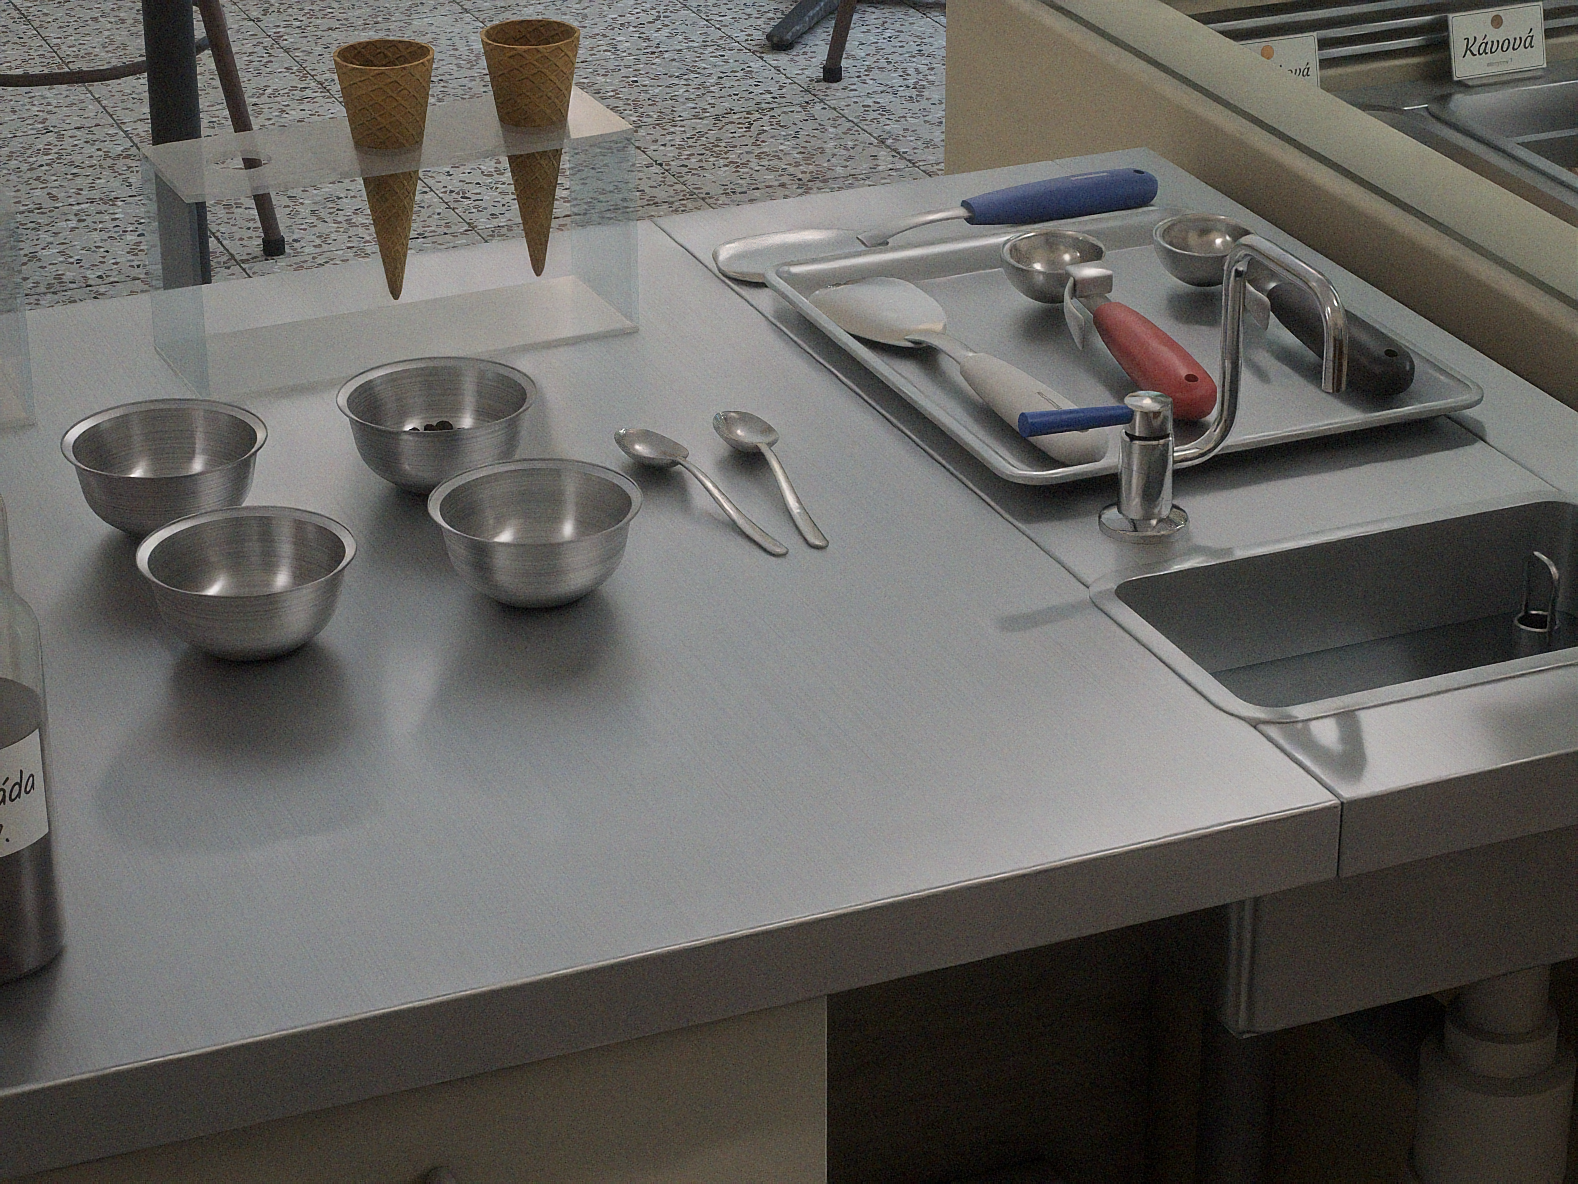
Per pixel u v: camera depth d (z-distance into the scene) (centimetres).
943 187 208.1
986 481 171.5
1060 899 140.3
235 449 169.0
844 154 495.0
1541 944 160.8
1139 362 178.6
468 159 494.0
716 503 169.4
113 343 187.5
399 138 181.4
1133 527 165.2
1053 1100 228.8
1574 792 148.4
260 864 139.8
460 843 141.1
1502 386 181.5
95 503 164.5
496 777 145.9
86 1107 127.2
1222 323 164.4
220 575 159.0
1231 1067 199.1
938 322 187.2
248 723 150.1
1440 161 205.6
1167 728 149.3
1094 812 143.1
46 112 513.3
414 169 183.0
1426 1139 177.2
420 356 185.7
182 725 150.0
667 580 162.0
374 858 140.1
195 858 140.2
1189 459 165.9
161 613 154.5
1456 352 185.5
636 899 137.3
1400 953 157.8
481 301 192.5
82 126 507.7
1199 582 163.1
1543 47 253.8
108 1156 128.4
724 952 135.2
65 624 158.4
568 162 492.7
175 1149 132.2
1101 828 141.9
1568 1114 176.3
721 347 186.6
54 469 173.3
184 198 412.5
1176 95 216.9
